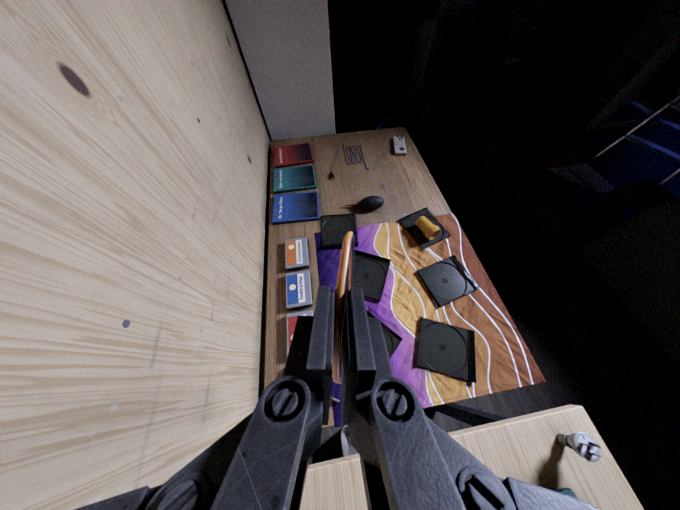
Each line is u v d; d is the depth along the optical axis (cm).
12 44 17.1
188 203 36.1
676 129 191.5
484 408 108.2
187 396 29.6
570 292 139.3
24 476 14.4
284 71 85.7
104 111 23.9
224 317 41.9
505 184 126.3
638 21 245.0
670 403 108.7
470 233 164.0
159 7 36.3
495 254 154.3
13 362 14.7
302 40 78.9
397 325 58.6
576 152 214.2
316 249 71.4
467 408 78.0
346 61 227.4
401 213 79.3
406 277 65.9
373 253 70.4
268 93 91.1
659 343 108.3
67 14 21.5
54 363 16.7
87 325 19.3
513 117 248.5
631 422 104.9
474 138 227.7
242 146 66.7
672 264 99.8
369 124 160.3
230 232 49.9
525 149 216.7
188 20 45.3
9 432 14.1
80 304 19.0
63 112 19.9
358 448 5.8
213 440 33.5
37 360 15.8
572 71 279.8
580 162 205.6
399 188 86.1
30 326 15.7
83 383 18.3
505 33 279.5
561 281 143.2
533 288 140.8
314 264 68.6
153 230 28.1
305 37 78.3
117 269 22.7
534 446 41.2
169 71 36.4
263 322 62.1
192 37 45.9
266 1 69.5
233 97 65.3
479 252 155.3
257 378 52.5
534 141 224.2
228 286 45.2
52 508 15.5
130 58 28.5
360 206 78.9
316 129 107.6
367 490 5.4
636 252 111.0
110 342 20.9
